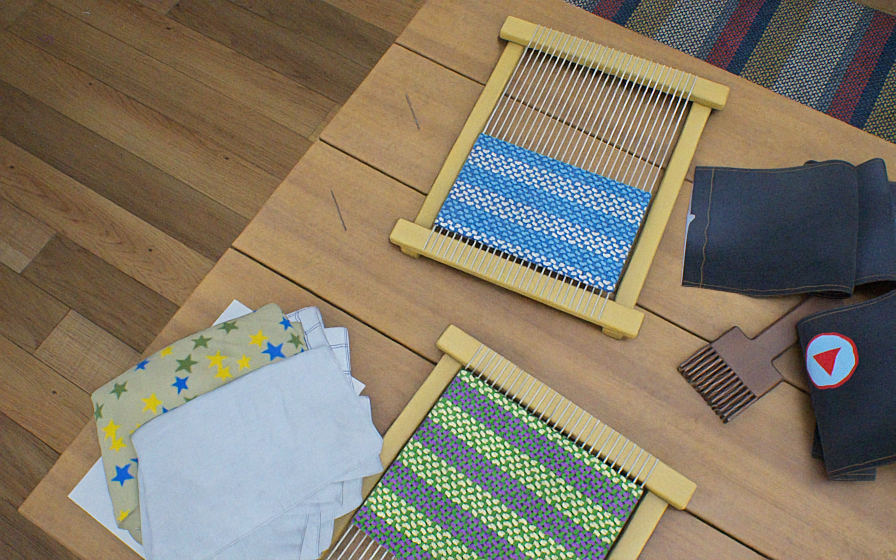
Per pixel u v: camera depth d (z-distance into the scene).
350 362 0.764
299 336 0.741
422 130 0.877
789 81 1.790
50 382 1.540
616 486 0.675
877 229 0.750
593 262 0.766
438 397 0.732
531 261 0.769
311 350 0.725
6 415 1.517
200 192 1.717
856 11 1.875
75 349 1.567
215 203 1.702
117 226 1.684
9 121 1.809
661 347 0.762
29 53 1.892
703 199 0.822
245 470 0.684
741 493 0.702
